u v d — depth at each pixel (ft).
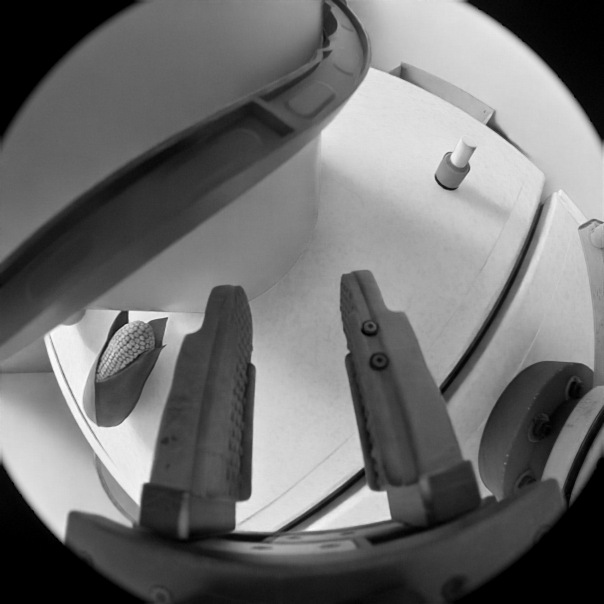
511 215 0.613
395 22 0.701
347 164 0.728
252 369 0.273
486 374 0.574
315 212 0.597
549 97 0.467
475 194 0.642
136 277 0.239
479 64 0.631
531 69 0.427
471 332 0.588
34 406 1.974
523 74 0.486
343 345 0.638
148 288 0.283
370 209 0.689
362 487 0.599
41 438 1.739
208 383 0.179
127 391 0.583
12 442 1.245
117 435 0.707
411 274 0.640
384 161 0.711
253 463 0.617
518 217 0.607
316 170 0.433
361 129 0.748
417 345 0.186
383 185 0.696
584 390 0.327
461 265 0.618
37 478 1.249
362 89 0.790
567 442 0.250
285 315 0.676
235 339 0.219
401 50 0.875
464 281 0.610
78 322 0.825
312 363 0.643
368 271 0.271
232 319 0.243
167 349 0.719
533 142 0.757
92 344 0.787
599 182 0.514
